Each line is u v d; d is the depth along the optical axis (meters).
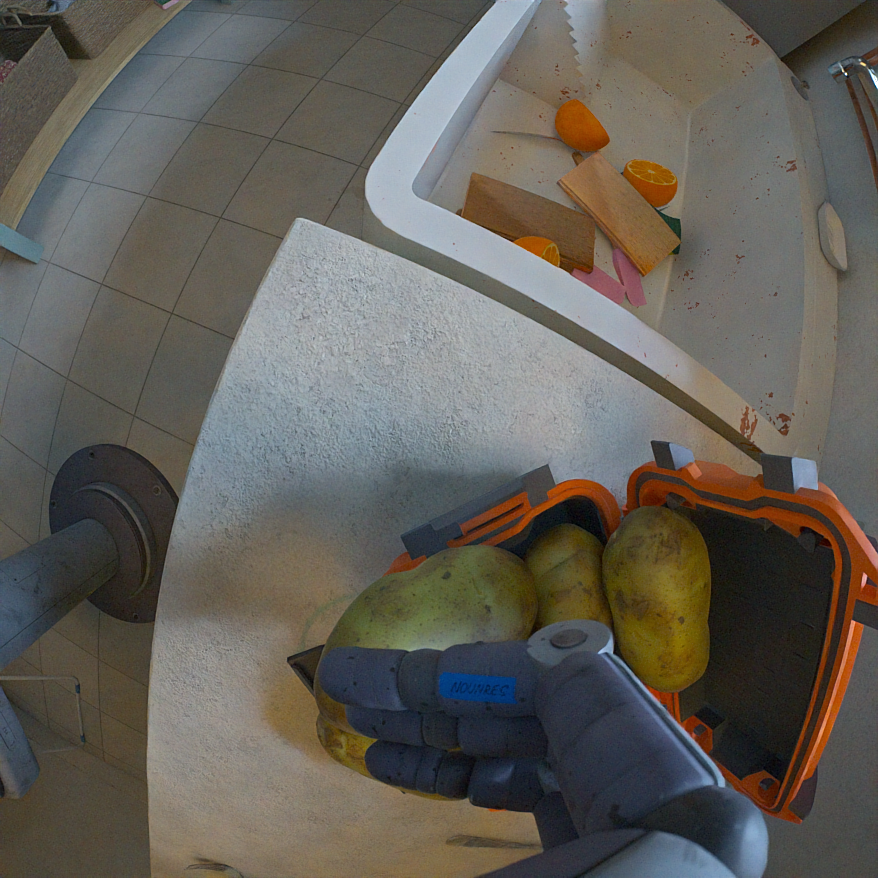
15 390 0.828
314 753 0.222
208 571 0.205
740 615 0.165
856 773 0.136
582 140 0.528
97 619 0.920
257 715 0.213
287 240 0.208
